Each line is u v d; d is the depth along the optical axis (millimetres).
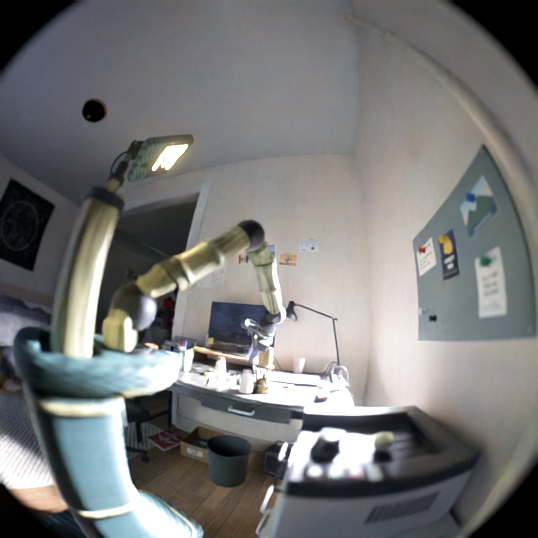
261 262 656
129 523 137
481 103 106
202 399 799
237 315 1427
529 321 116
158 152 549
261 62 931
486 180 213
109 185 480
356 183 1641
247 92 1209
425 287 558
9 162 1049
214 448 993
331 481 180
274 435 1277
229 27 627
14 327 796
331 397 781
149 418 1183
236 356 1280
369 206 1395
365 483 161
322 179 1737
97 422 214
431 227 506
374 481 160
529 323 115
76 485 109
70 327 254
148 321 430
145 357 385
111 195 328
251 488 787
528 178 73
